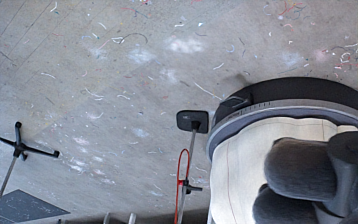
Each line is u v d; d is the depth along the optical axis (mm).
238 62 1413
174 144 2063
